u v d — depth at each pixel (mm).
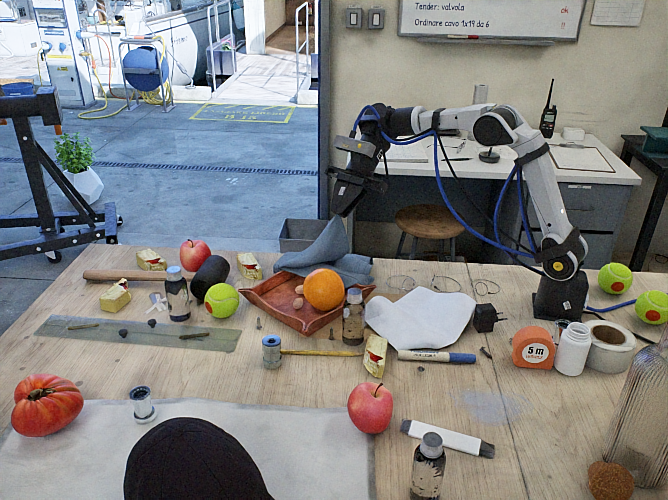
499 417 856
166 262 1249
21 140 2745
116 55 7936
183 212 3546
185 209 3586
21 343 992
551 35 2428
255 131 5081
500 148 2427
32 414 769
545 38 2436
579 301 1061
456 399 889
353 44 2528
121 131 5010
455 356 959
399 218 2452
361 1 2437
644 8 2368
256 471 674
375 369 933
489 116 989
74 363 948
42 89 2715
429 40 2434
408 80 2588
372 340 967
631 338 955
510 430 837
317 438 812
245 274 1202
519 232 2319
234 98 6131
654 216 2335
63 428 820
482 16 2411
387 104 2650
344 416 850
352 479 750
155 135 4926
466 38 2432
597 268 2355
